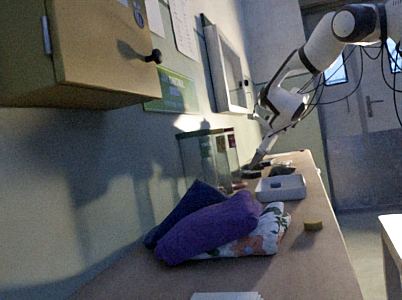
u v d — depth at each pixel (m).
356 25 0.712
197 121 1.002
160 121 0.730
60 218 0.397
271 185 0.828
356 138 2.866
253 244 0.403
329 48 0.867
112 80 0.364
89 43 0.332
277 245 0.416
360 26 0.709
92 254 0.443
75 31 0.312
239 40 2.215
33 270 0.342
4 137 0.336
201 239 0.409
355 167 2.892
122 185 0.541
